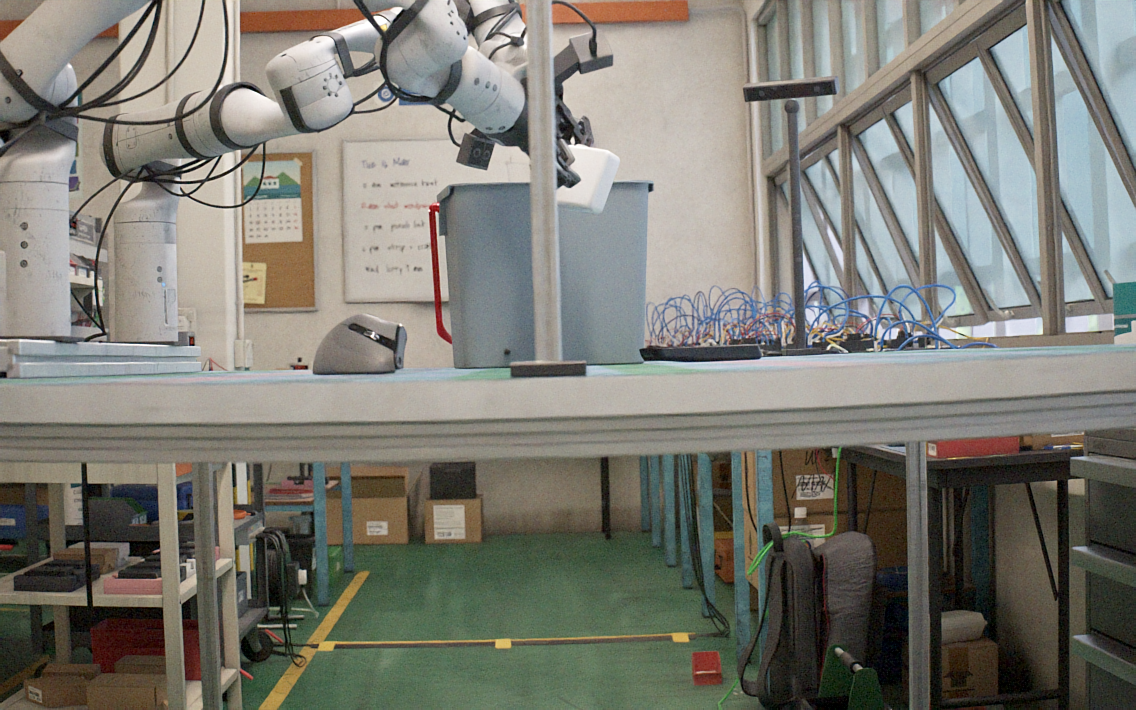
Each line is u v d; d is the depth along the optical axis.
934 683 3.837
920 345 5.463
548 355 1.541
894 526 5.129
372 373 2.109
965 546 5.328
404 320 10.052
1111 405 1.514
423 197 10.123
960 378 1.505
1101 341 4.153
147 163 2.764
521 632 6.300
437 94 2.239
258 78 10.193
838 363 1.734
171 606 3.991
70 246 5.359
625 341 2.803
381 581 7.861
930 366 1.507
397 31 2.170
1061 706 3.835
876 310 8.717
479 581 7.810
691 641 5.971
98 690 4.021
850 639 4.522
